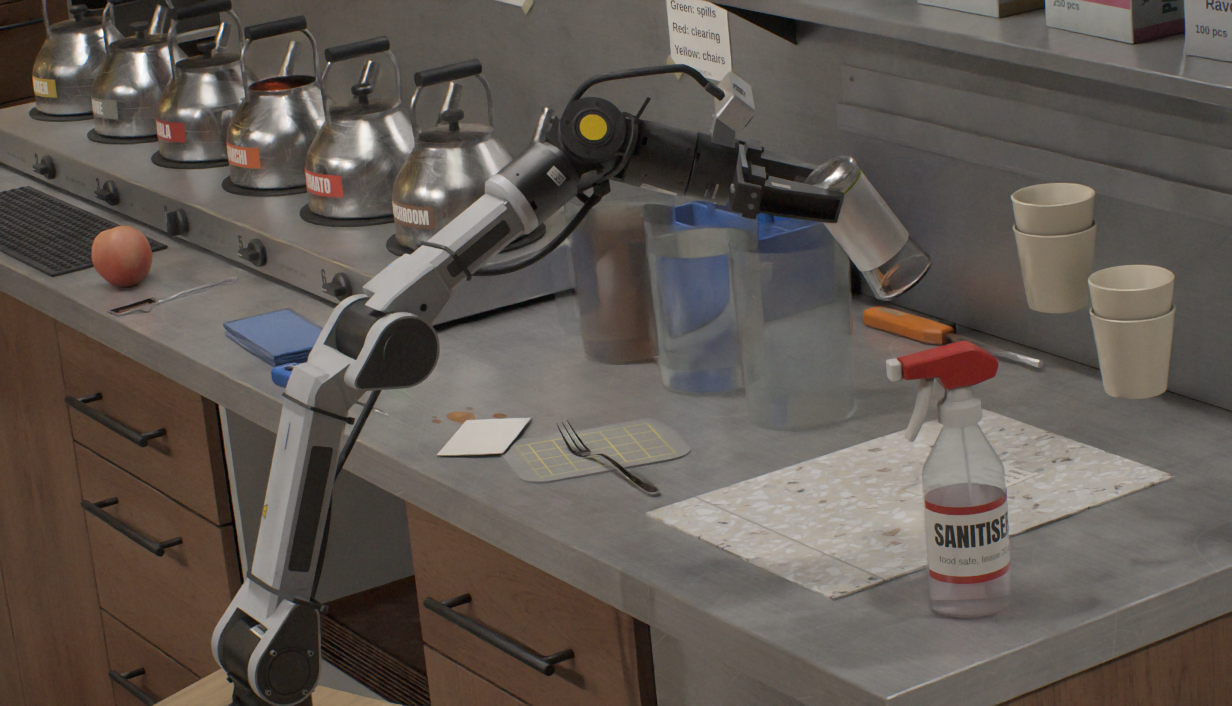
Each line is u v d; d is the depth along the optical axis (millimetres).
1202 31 2686
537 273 3549
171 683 3869
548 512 2888
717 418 3107
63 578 4138
